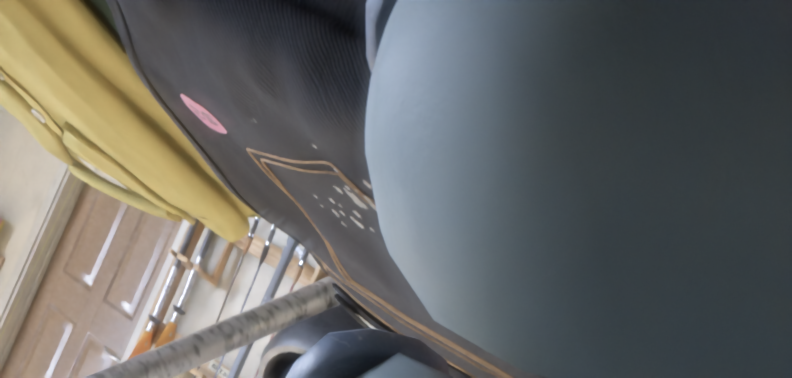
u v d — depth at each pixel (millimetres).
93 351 5842
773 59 62
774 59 62
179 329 5391
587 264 64
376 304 559
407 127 69
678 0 62
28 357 6123
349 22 380
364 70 359
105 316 5852
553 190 63
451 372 568
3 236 6309
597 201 63
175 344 934
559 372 72
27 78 641
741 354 66
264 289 5155
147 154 642
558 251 65
